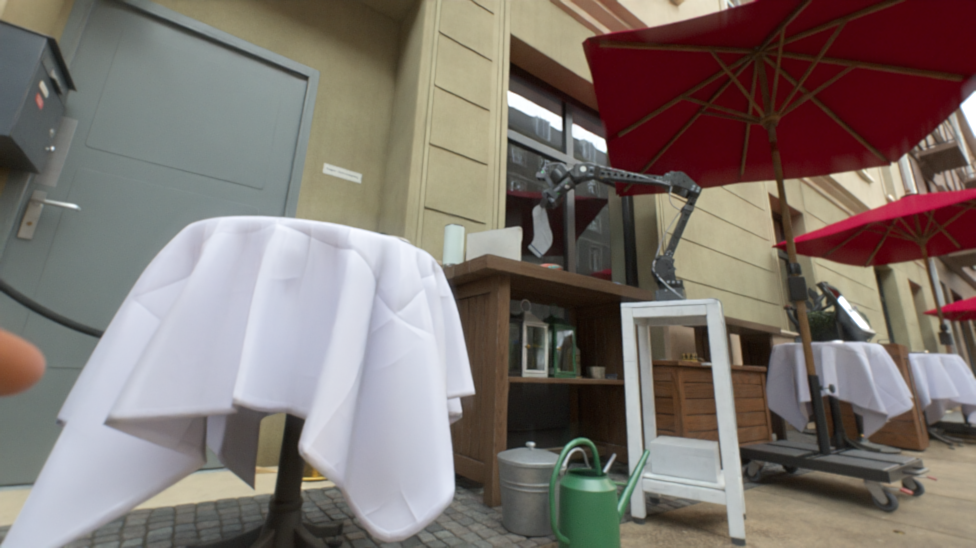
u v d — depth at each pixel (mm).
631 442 1434
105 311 1717
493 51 2787
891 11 2024
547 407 2727
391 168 2481
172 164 1954
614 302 2249
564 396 2833
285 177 2244
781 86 2718
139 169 1879
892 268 8384
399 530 744
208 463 1816
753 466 1986
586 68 3386
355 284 784
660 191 3493
